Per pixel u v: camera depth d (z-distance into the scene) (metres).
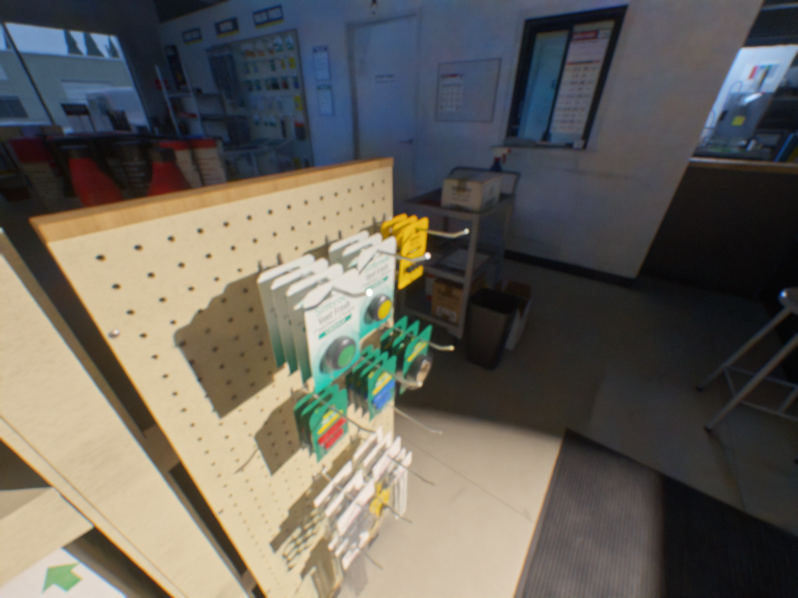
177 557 0.425
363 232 0.433
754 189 2.220
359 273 0.380
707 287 2.602
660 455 1.374
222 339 0.346
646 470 1.310
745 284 2.458
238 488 0.439
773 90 3.446
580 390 1.691
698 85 1.933
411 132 3.253
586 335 2.095
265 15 3.633
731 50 1.805
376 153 3.618
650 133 2.150
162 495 0.377
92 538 0.420
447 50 2.672
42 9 4.109
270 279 0.335
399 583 1.011
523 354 1.939
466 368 1.839
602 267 2.676
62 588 0.361
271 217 0.347
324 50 3.369
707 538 1.103
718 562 1.045
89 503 0.316
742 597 0.971
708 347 1.983
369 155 3.688
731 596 0.973
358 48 3.205
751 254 2.367
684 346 1.993
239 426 0.405
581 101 2.323
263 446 0.453
